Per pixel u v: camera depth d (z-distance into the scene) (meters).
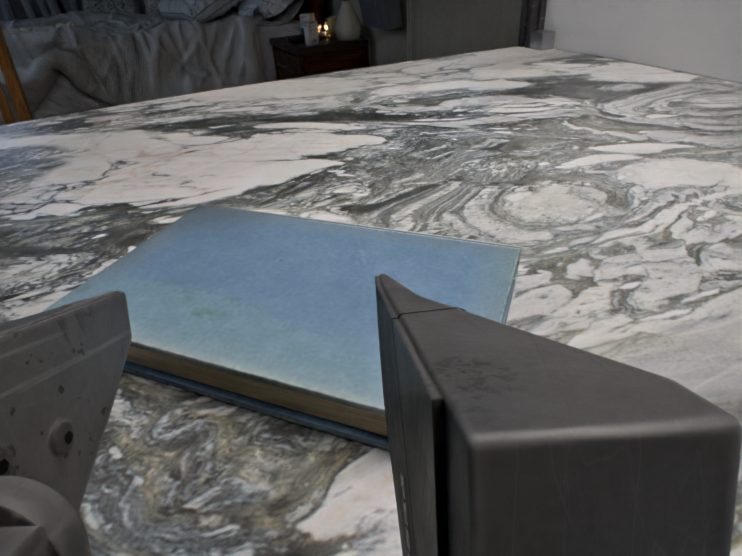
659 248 0.263
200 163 0.421
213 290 0.216
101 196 0.372
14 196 0.385
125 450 0.172
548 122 0.462
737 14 0.538
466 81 0.627
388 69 0.722
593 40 0.725
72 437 0.087
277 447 0.169
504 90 0.576
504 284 0.207
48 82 2.307
